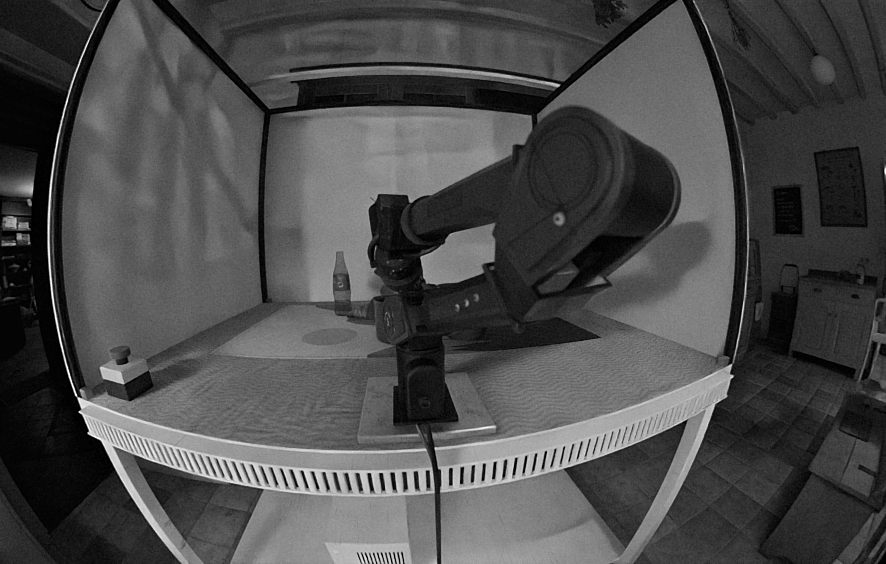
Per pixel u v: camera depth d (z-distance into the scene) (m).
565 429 0.312
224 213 0.804
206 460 0.231
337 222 1.130
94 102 0.234
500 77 0.909
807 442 0.581
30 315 2.012
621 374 0.432
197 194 0.647
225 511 0.787
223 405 0.335
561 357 0.540
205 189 0.685
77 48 0.362
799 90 1.049
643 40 0.496
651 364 0.449
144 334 0.432
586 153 0.105
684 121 0.458
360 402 0.394
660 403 0.324
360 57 1.615
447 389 0.406
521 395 0.406
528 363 0.525
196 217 0.651
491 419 0.330
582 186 0.110
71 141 0.207
